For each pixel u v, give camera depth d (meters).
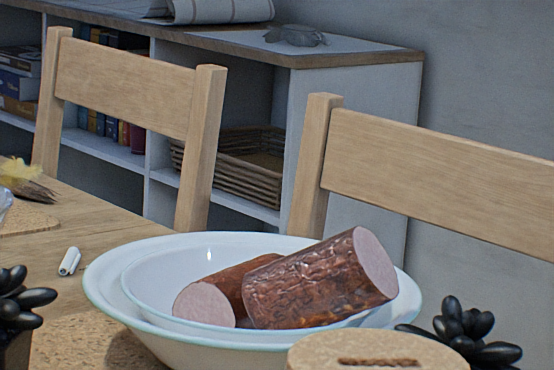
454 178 1.085
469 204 1.073
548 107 2.375
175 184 2.707
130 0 3.138
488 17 2.465
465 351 0.692
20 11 3.566
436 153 1.100
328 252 0.789
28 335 0.778
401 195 1.134
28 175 1.305
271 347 0.746
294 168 2.405
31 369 0.833
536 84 2.391
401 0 2.649
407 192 1.128
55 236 1.162
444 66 2.575
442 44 2.572
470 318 0.721
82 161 3.255
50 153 1.655
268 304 0.802
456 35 2.538
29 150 3.706
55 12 3.010
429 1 2.585
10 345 0.745
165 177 2.734
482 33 2.483
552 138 2.376
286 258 0.814
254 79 2.940
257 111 2.973
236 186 2.586
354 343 0.601
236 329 0.773
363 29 2.752
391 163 1.142
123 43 3.028
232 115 2.919
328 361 0.575
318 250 0.798
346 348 0.593
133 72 1.476
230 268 0.877
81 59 1.575
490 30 2.465
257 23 2.905
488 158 1.056
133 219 1.240
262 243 0.967
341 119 1.191
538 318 2.457
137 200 3.420
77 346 0.881
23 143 3.685
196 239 0.974
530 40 2.389
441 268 2.653
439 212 1.099
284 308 0.797
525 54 2.403
